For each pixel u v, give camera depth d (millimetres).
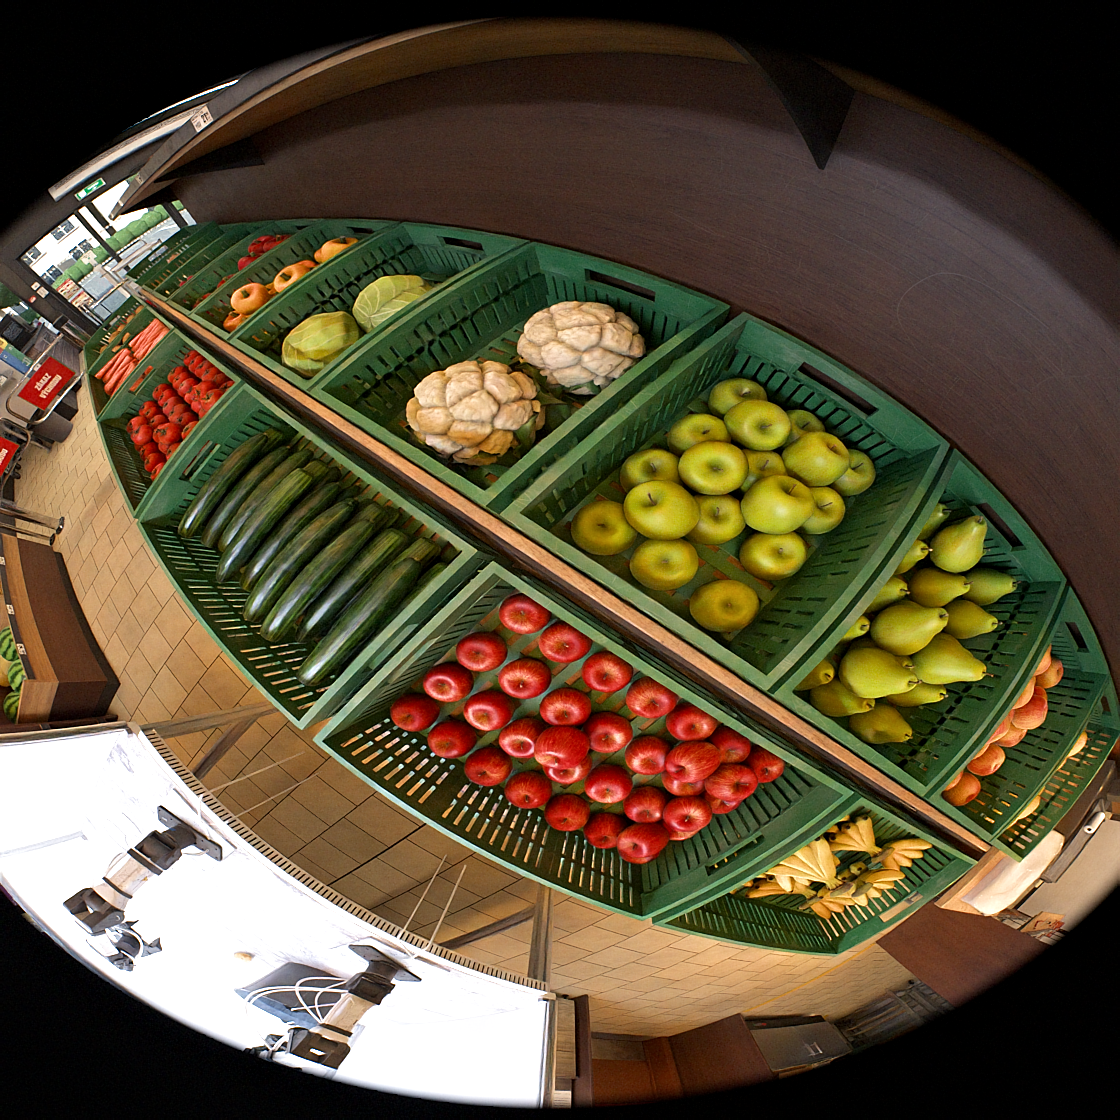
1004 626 342
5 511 940
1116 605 216
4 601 746
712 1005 674
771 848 371
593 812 584
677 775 494
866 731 383
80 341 810
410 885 1030
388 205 443
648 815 520
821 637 323
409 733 610
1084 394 134
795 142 104
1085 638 264
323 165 318
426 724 577
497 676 633
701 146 160
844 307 293
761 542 416
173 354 684
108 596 1325
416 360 474
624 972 855
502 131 204
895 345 292
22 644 737
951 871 317
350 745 484
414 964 389
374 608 516
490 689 627
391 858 1066
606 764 583
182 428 667
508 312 509
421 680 649
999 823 238
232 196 460
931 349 260
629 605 492
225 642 491
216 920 382
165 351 654
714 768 483
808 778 460
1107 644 250
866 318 287
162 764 519
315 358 476
